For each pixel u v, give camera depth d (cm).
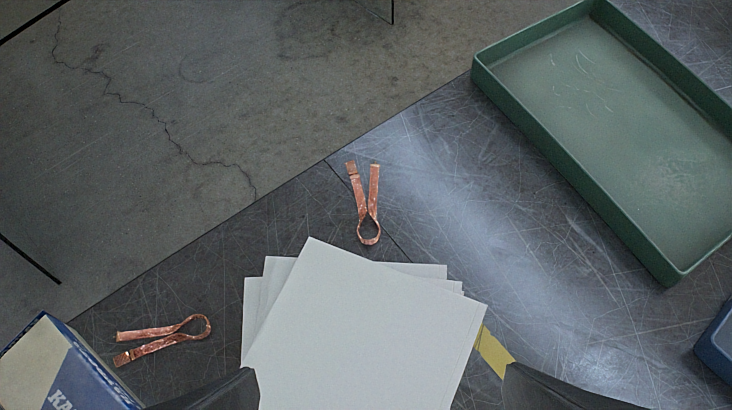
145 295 49.3
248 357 41.1
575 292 48.3
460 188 53.6
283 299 43.2
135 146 181.2
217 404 10.9
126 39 205.6
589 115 56.9
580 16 63.3
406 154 55.6
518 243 50.7
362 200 53.1
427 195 53.3
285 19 206.8
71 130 185.6
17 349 41.5
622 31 61.4
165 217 168.1
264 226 52.3
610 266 49.3
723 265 48.9
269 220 52.6
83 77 197.2
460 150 55.7
